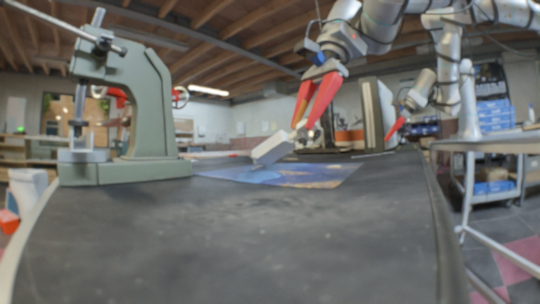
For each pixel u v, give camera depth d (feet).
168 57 13.881
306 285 0.311
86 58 1.062
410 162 1.733
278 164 2.621
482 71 10.479
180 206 0.838
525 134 1.118
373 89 3.376
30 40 5.736
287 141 1.389
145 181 1.337
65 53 9.193
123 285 0.235
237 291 0.295
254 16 9.403
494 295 0.642
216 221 0.683
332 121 4.549
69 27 0.805
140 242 0.439
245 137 26.163
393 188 0.948
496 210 3.298
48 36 6.539
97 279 0.216
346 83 18.550
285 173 1.823
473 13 1.207
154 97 1.650
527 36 5.718
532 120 3.501
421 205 0.623
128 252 0.367
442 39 1.990
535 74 6.427
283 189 1.209
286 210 0.809
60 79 11.583
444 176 9.174
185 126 22.917
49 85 10.584
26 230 0.207
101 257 0.300
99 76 1.169
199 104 24.896
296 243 0.505
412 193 0.795
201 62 15.617
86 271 0.222
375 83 3.352
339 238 0.507
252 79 20.374
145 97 1.570
